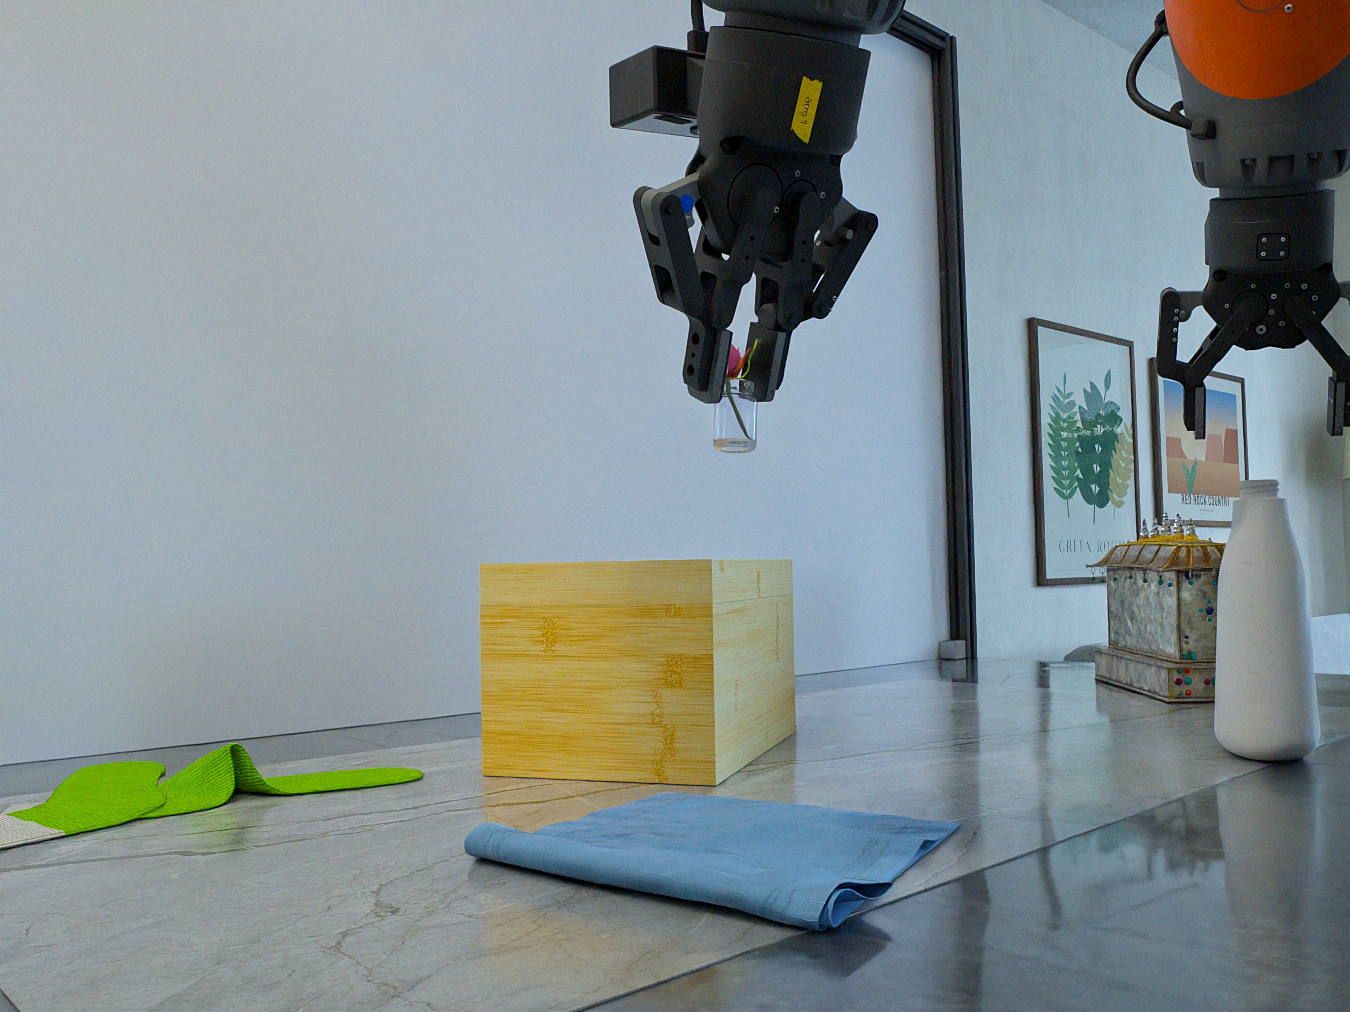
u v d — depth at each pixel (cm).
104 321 94.8
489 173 121.9
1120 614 133.4
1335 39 65.6
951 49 179.3
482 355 120.3
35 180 91.5
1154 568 116.8
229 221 102.4
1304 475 385.3
